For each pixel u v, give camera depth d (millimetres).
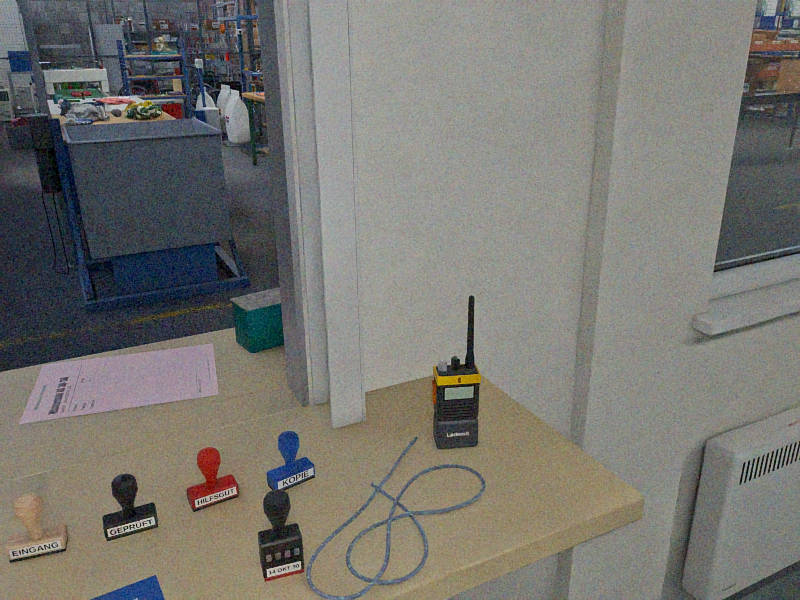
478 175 1105
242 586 740
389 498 872
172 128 4716
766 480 1607
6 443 1004
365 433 1019
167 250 4177
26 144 9932
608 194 1186
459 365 946
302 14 894
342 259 946
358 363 1012
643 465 1479
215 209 4205
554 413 1365
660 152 1208
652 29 1113
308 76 923
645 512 1539
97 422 1056
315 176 973
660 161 1215
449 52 1013
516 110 1098
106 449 987
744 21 1199
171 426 1043
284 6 887
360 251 1052
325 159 888
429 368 1186
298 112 933
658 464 1503
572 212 1220
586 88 1147
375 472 929
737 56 1219
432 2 977
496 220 1150
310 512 853
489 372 1252
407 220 1072
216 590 735
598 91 1160
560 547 828
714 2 1155
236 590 734
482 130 1081
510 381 1283
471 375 938
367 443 995
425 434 1015
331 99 866
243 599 723
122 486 791
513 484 901
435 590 752
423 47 992
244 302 1274
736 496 1569
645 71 1135
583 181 1208
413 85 1004
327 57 847
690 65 1175
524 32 1060
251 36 14833
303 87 925
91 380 1183
